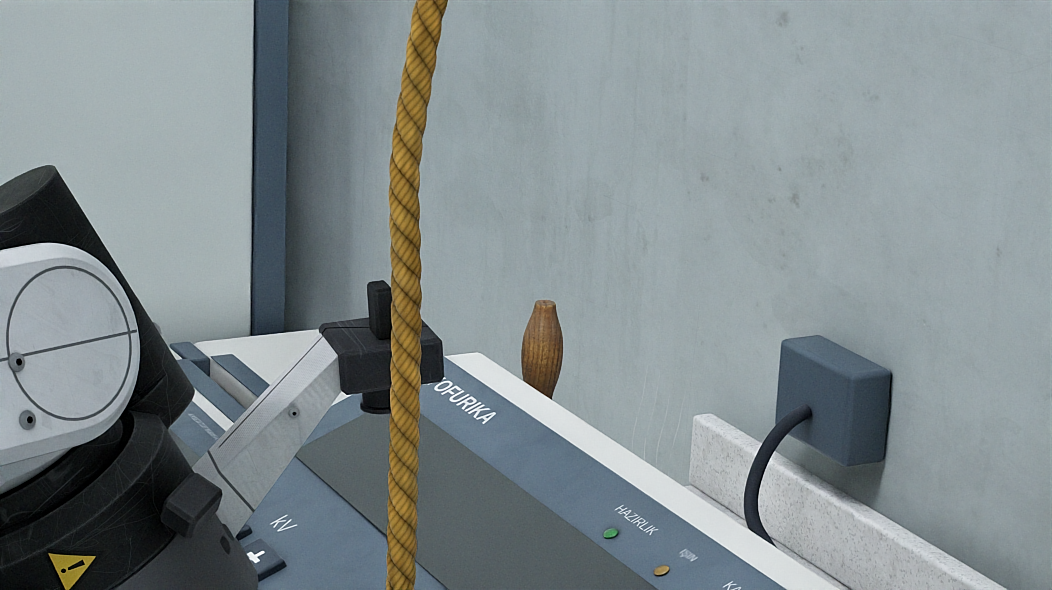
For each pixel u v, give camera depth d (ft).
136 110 6.615
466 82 6.321
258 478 2.661
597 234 5.751
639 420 5.650
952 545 4.591
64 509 2.509
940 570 4.479
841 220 4.825
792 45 4.925
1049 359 4.281
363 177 7.000
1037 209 4.272
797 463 5.054
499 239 6.231
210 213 6.801
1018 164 4.308
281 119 6.809
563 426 4.299
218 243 6.837
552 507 4.014
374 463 4.327
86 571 2.513
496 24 6.131
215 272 6.857
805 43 4.881
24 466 2.471
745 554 3.754
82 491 2.519
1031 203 4.285
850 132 4.768
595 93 5.695
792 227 4.987
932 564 4.500
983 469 4.483
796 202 4.965
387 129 6.812
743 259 5.171
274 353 6.708
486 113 6.231
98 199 6.634
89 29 6.490
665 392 5.528
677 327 5.451
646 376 5.601
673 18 5.340
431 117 6.538
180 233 6.775
